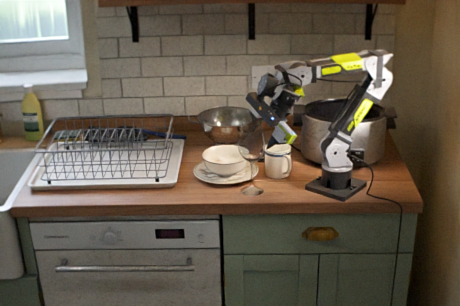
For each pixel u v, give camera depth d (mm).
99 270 2221
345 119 2092
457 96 2216
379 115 2342
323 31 2464
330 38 2476
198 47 2498
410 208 2150
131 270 2220
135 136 2558
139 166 2382
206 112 2541
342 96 2588
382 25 2448
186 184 2263
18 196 2216
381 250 2243
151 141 2509
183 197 2184
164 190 2228
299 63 1997
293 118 2374
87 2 2421
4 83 2581
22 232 2242
